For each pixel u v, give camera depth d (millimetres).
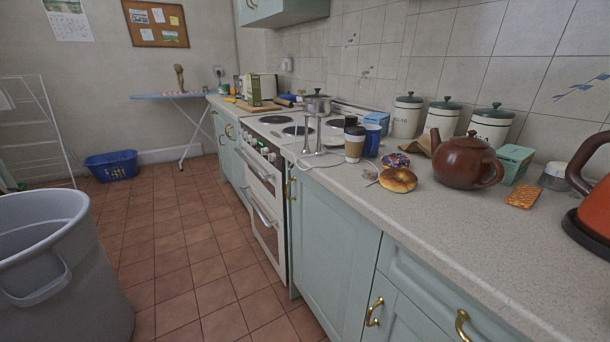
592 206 413
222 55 2895
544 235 441
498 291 335
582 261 384
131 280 1415
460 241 426
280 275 1307
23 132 2297
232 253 1613
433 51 910
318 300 994
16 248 1004
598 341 275
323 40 1462
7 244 980
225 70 2977
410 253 498
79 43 2253
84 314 873
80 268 853
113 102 2550
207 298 1310
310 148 865
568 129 648
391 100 1127
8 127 2235
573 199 554
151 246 1671
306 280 1064
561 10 612
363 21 1166
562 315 303
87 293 878
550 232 448
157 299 1304
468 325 426
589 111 609
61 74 2273
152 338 1123
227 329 1161
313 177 719
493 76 766
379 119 907
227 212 2042
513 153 615
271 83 1776
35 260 707
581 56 600
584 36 589
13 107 1884
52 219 1045
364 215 548
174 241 1717
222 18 2747
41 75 2211
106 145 2666
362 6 1151
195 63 2787
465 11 792
